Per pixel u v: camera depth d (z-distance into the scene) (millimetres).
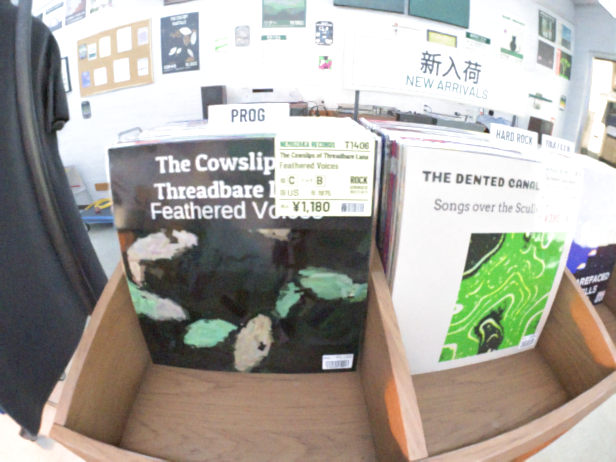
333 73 2041
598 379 214
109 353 255
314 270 310
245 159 271
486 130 1927
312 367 353
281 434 276
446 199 277
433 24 1825
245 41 1875
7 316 253
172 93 2028
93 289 515
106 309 262
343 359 351
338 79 2066
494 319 332
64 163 2207
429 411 297
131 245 290
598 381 213
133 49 1783
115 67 1833
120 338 282
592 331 249
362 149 274
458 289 311
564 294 318
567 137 2212
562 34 1708
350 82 407
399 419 201
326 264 308
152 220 283
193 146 264
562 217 293
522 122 2235
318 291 318
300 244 300
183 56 1884
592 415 649
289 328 332
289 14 1787
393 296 308
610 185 340
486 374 336
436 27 1837
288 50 1935
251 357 344
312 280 313
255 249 299
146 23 1689
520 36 1801
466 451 165
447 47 376
